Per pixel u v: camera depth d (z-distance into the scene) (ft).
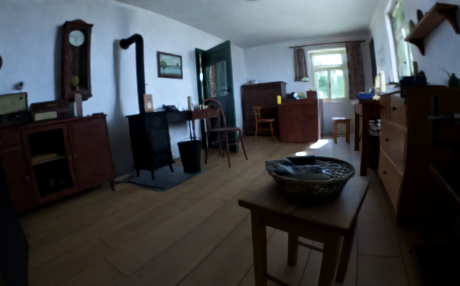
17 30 3.403
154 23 8.801
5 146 2.987
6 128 3.295
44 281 1.904
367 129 5.674
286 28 12.635
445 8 1.967
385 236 2.933
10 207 2.221
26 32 3.728
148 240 3.517
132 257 2.974
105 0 6.212
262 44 16.288
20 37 3.580
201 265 2.868
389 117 3.991
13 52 3.492
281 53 15.983
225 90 10.472
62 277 2.138
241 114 17.367
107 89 7.080
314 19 10.932
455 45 2.278
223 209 4.767
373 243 2.842
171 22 9.805
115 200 5.396
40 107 3.952
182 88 11.032
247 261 2.924
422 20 2.753
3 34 2.986
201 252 3.196
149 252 3.152
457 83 2.230
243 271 2.704
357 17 9.966
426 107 2.536
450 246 1.852
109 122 7.277
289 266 2.715
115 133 7.549
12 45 3.394
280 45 15.867
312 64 15.249
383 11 7.013
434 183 2.630
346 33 12.996
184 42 10.879
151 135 7.003
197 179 7.085
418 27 3.116
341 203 1.607
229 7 9.283
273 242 3.361
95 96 6.635
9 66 3.475
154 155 7.198
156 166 7.284
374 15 8.996
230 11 9.769
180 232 3.827
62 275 2.181
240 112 17.202
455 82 2.250
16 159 3.273
